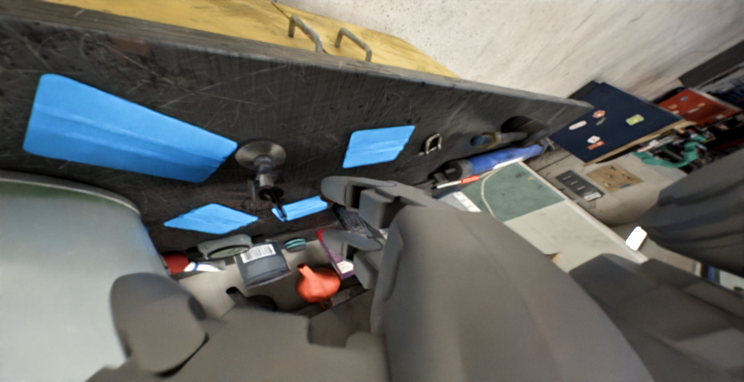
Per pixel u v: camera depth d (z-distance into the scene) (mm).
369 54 431
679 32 1808
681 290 76
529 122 352
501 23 1024
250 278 434
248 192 277
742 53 3199
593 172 3761
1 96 106
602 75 2027
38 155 138
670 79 3042
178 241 332
